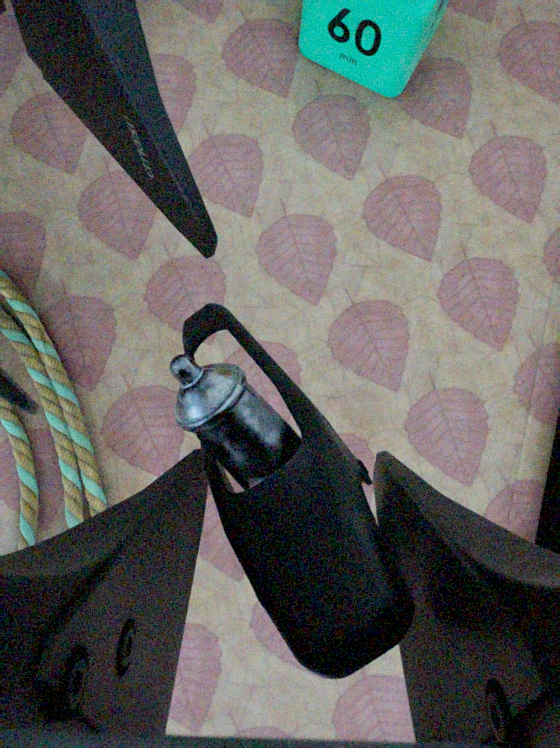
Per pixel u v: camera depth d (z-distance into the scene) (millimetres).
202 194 292
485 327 283
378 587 99
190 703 259
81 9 115
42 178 292
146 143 136
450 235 289
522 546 85
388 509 132
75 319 283
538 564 76
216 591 265
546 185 294
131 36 121
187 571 131
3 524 269
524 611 64
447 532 92
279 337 282
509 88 301
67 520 262
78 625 69
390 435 276
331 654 98
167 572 112
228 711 258
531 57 303
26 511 262
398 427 276
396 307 284
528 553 82
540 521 414
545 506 414
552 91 301
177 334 282
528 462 274
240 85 300
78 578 70
